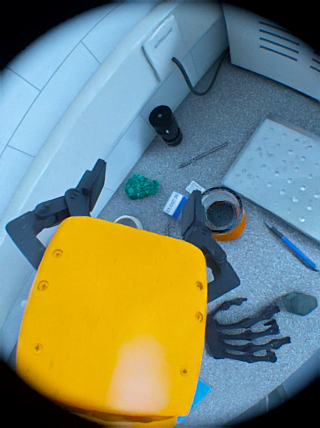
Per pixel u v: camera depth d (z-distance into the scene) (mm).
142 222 506
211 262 153
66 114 305
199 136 487
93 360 74
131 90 333
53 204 130
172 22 283
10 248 340
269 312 351
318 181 377
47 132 310
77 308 85
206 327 400
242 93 465
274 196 404
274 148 418
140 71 320
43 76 250
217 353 381
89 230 113
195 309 105
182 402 76
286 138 411
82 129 313
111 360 76
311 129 397
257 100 449
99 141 354
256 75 459
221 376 385
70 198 133
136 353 81
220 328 384
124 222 525
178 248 126
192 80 494
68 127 297
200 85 509
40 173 305
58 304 84
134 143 488
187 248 129
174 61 336
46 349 72
